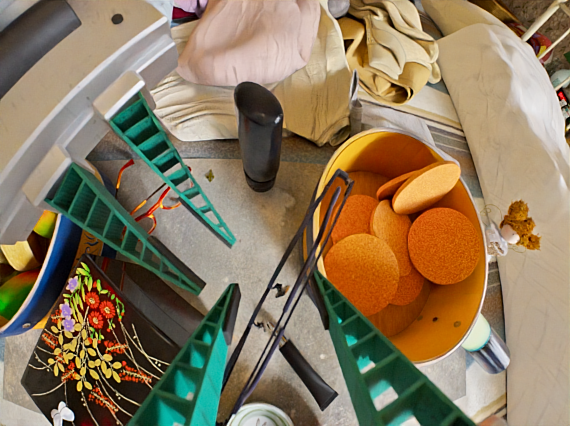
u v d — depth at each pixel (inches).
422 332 8.86
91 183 2.50
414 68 13.99
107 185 9.18
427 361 6.31
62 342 4.26
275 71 10.73
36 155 2.09
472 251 8.30
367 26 14.84
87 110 2.58
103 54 2.39
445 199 10.30
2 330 3.87
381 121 13.49
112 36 2.46
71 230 6.02
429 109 16.24
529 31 20.87
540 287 10.11
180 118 11.04
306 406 8.70
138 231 2.81
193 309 8.77
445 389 9.78
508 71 13.36
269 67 10.50
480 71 15.27
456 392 9.80
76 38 2.21
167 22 2.93
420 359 6.42
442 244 9.21
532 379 8.99
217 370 2.19
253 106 6.17
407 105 15.72
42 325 5.81
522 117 12.52
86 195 2.58
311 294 9.63
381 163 11.51
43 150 2.17
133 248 3.00
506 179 12.98
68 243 5.89
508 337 11.13
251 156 8.20
